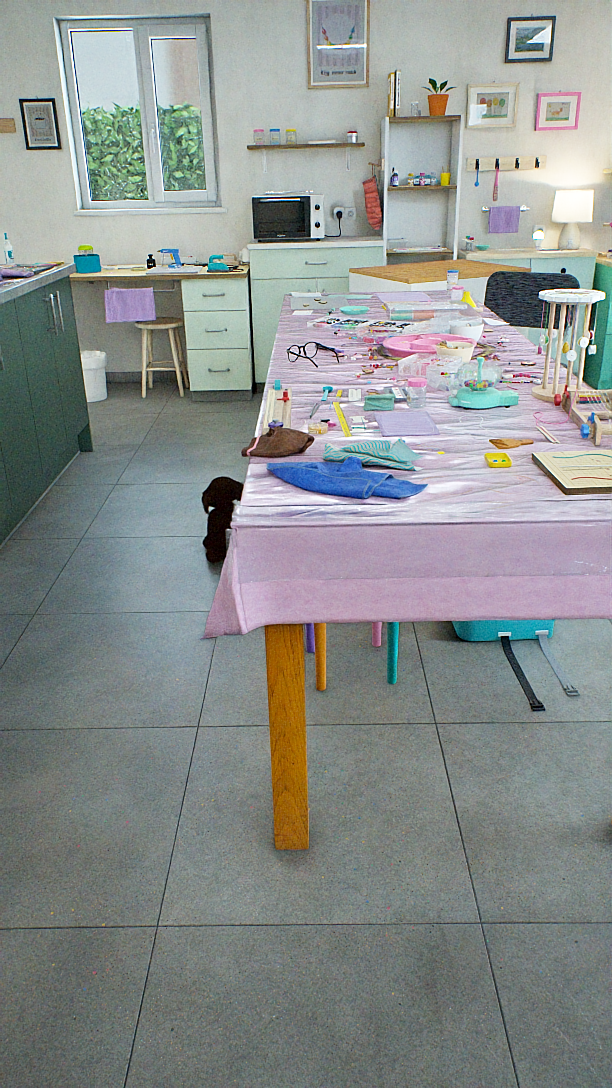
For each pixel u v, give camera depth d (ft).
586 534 4.488
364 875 5.391
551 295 6.377
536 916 5.074
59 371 12.098
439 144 16.362
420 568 4.580
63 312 12.351
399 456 5.321
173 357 16.816
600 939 4.918
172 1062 4.301
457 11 15.520
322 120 16.268
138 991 4.673
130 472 12.801
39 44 15.789
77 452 13.659
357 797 6.058
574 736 6.650
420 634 8.152
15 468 10.258
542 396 6.658
